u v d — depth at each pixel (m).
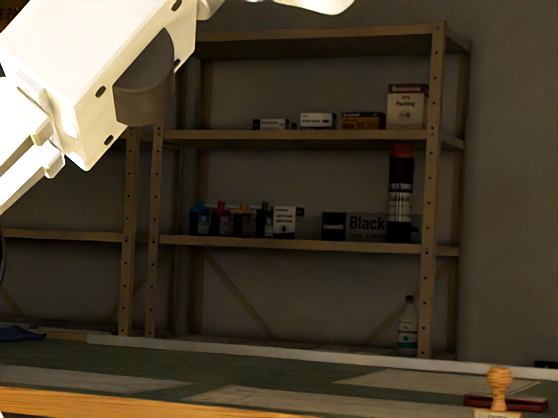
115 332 4.973
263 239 4.700
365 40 4.658
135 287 5.383
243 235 4.832
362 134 4.567
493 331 4.828
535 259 4.777
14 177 0.710
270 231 4.849
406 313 4.568
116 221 5.426
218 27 5.266
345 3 0.645
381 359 2.990
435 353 4.801
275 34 4.698
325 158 5.083
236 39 4.755
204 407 2.075
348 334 5.035
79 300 5.487
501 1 4.842
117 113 0.703
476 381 2.725
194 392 2.250
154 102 0.683
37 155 0.709
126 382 2.357
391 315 4.968
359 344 5.018
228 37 4.767
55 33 0.633
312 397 2.255
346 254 5.043
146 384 2.340
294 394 2.291
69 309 5.505
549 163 4.765
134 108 0.685
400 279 4.961
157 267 5.346
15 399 2.209
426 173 4.477
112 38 0.630
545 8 4.783
